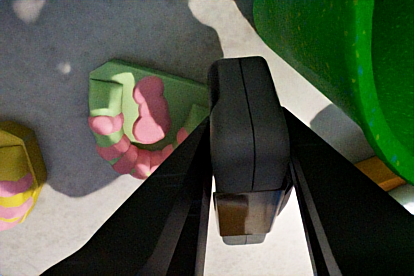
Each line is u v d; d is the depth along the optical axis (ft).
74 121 0.455
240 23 0.426
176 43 0.425
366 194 0.178
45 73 0.416
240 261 0.667
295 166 0.248
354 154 0.573
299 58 0.230
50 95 0.431
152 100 0.410
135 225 0.205
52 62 0.410
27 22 0.383
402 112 0.253
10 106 0.429
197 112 0.423
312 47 0.183
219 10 0.413
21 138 0.416
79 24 0.393
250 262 0.674
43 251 0.565
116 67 0.387
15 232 0.534
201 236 0.276
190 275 0.254
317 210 0.177
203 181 0.287
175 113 0.431
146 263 0.174
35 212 0.521
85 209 0.535
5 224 0.434
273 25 0.285
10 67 0.405
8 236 0.536
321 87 0.213
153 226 0.200
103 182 0.514
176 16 0.408
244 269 0.683
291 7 0.210
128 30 0.407
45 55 0.405
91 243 0.199
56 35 0.395
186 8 0.405
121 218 0.214
